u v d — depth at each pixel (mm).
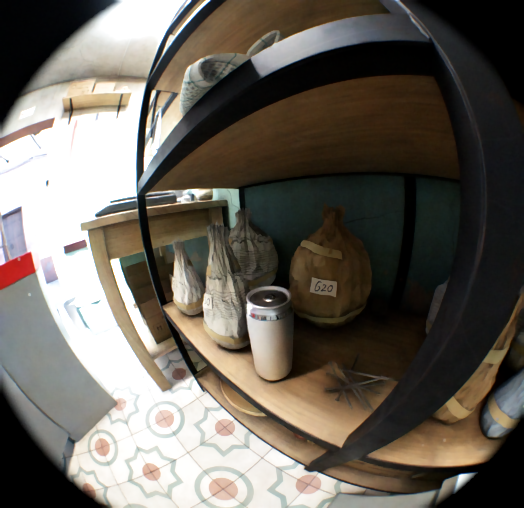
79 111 438
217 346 320
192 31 101
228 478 213
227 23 101
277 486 189
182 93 82
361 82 56
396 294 372
